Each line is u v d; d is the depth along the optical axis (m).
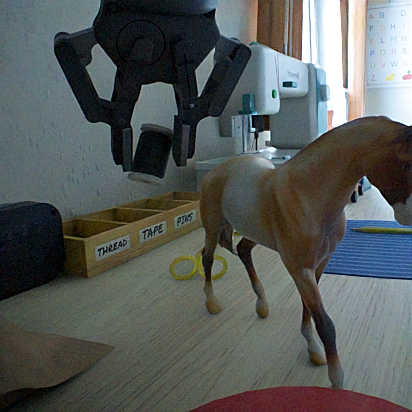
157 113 0.714
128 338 0.283
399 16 2.131
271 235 0.233
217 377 0.236
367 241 0.498
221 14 0.929
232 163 0.278
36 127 0.489
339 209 0.213
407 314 0.306
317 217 0.211
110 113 0.279
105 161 0.598
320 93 0.937
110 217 0.552
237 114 0.703
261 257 0.455
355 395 0.140
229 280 0.390
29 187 0.479
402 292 0.347
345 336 0.279
